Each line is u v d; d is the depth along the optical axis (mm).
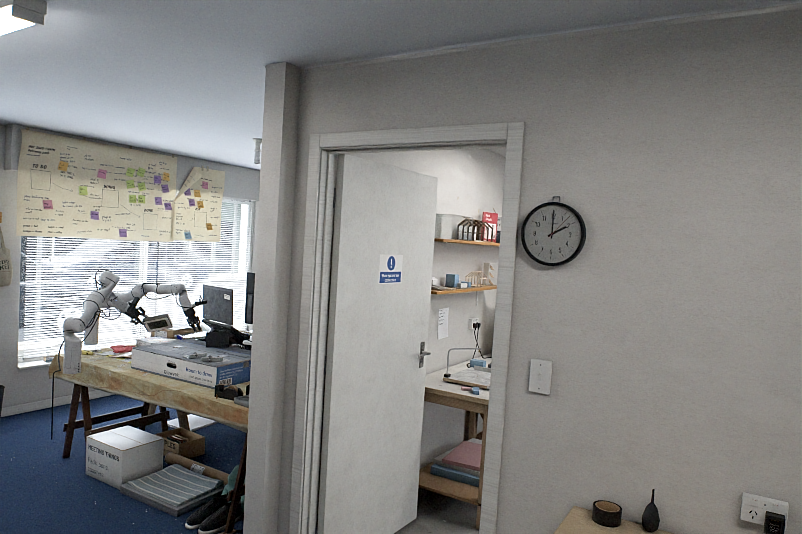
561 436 1987
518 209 2056
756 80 1676
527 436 2052
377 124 2380
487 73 2122
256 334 2614
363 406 2871
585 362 1943
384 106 2361
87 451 3718
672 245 1799
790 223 1635
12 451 4011
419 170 3566
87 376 3648
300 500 2599
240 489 3075
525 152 2049
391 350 3043
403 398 3180
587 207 1936
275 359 2599
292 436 2638
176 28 2167
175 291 4057
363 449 2899
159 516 3247
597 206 1919
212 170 6212
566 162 1972
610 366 1900
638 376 1855
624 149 1873
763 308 1672
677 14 1767
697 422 1765
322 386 2664
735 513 1711
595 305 1925
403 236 3056
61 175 4859
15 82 3149
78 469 3795
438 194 3801
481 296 4538
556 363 1995
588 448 1939
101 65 2725
